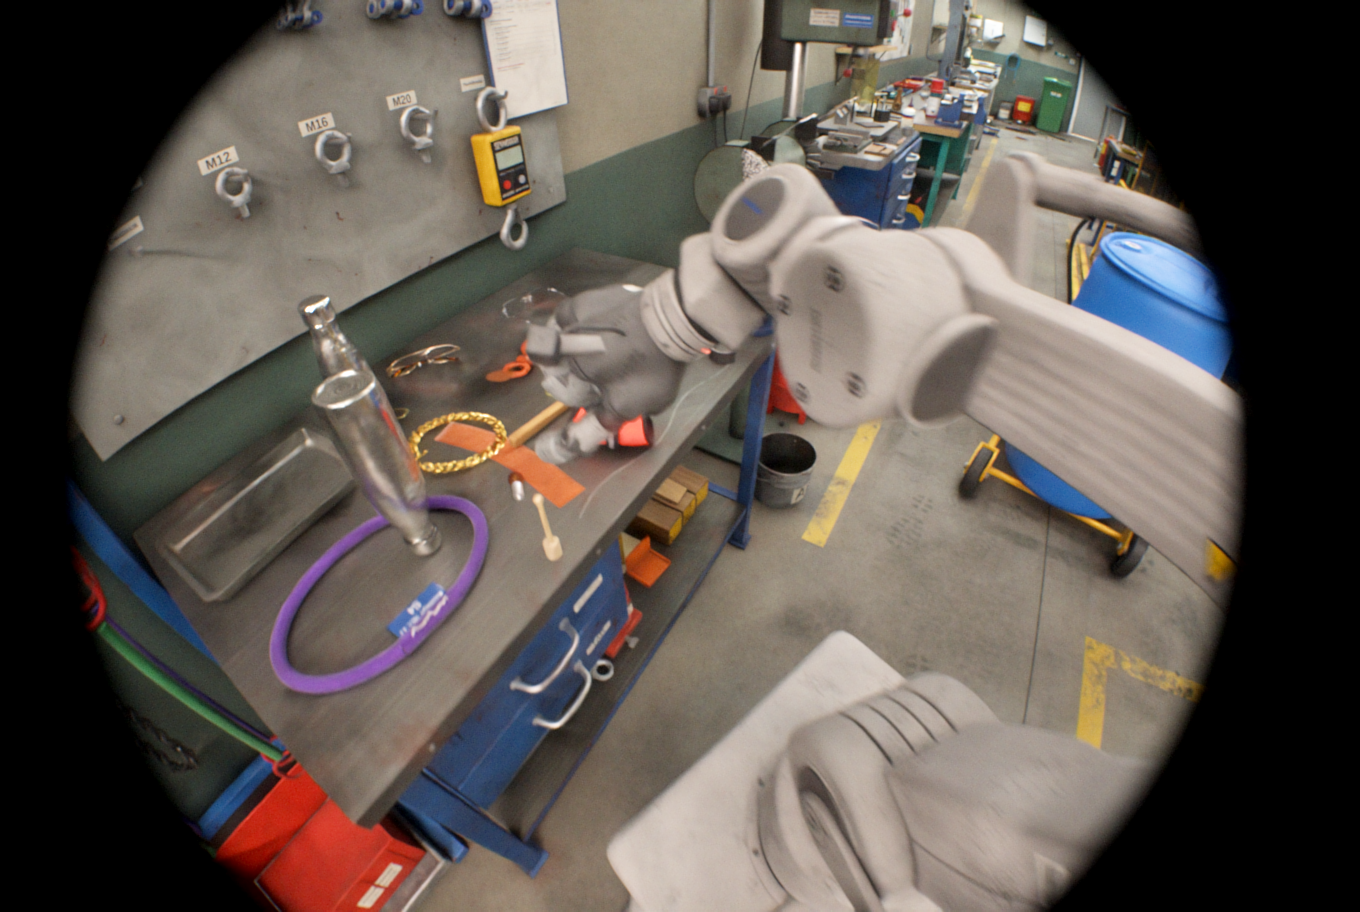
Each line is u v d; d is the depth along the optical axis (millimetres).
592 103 1247
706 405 876
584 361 345
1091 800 170
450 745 626
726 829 456
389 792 476
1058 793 186
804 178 264
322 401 487
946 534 1715
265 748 867
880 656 1421
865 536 1725
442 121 904
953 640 1440
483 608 611
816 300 221
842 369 215
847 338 207
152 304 619
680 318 325
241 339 752
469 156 986
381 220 884
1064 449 177
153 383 657
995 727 261
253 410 835
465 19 848
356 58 724
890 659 1413
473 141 951
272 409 864
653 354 347
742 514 1565
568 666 855
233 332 738
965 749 250
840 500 1843
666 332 335
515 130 980
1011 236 214
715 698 1360
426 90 851
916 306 192
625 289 365
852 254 197
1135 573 1549
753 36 1767
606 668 1222
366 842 1068
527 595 622
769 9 1582
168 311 643
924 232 217
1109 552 1618
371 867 894
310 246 794
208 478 790
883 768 281
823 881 335
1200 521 131
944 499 1827
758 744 511
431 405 903
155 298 620
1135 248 1290
